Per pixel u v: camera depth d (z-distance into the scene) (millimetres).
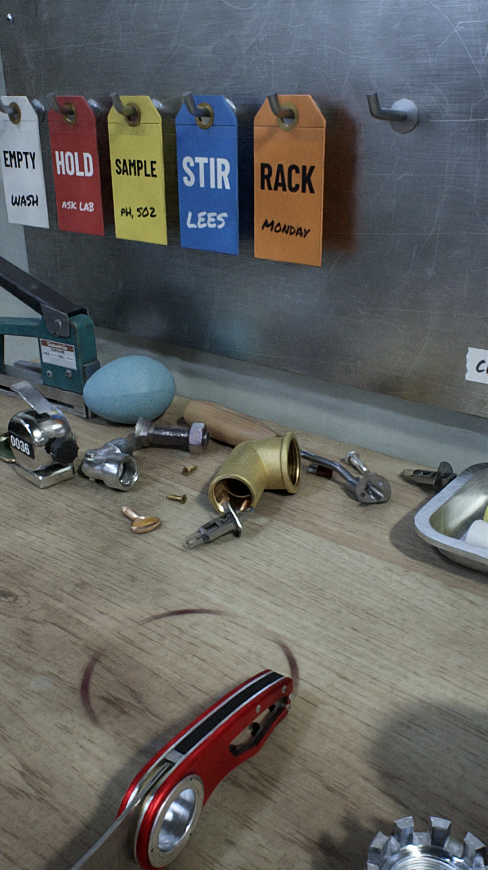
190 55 606
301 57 550
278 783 330
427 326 559
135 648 411
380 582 462
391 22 503
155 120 616
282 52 558
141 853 276
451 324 547
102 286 757
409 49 502
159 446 640
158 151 624
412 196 534
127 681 388
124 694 380
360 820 313
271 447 549
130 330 753
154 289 715
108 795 326
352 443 657
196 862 297
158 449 635
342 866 295
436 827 272
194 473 595
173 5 601
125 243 718
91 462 574
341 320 602
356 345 601
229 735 315
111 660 402
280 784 330
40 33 696
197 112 574
